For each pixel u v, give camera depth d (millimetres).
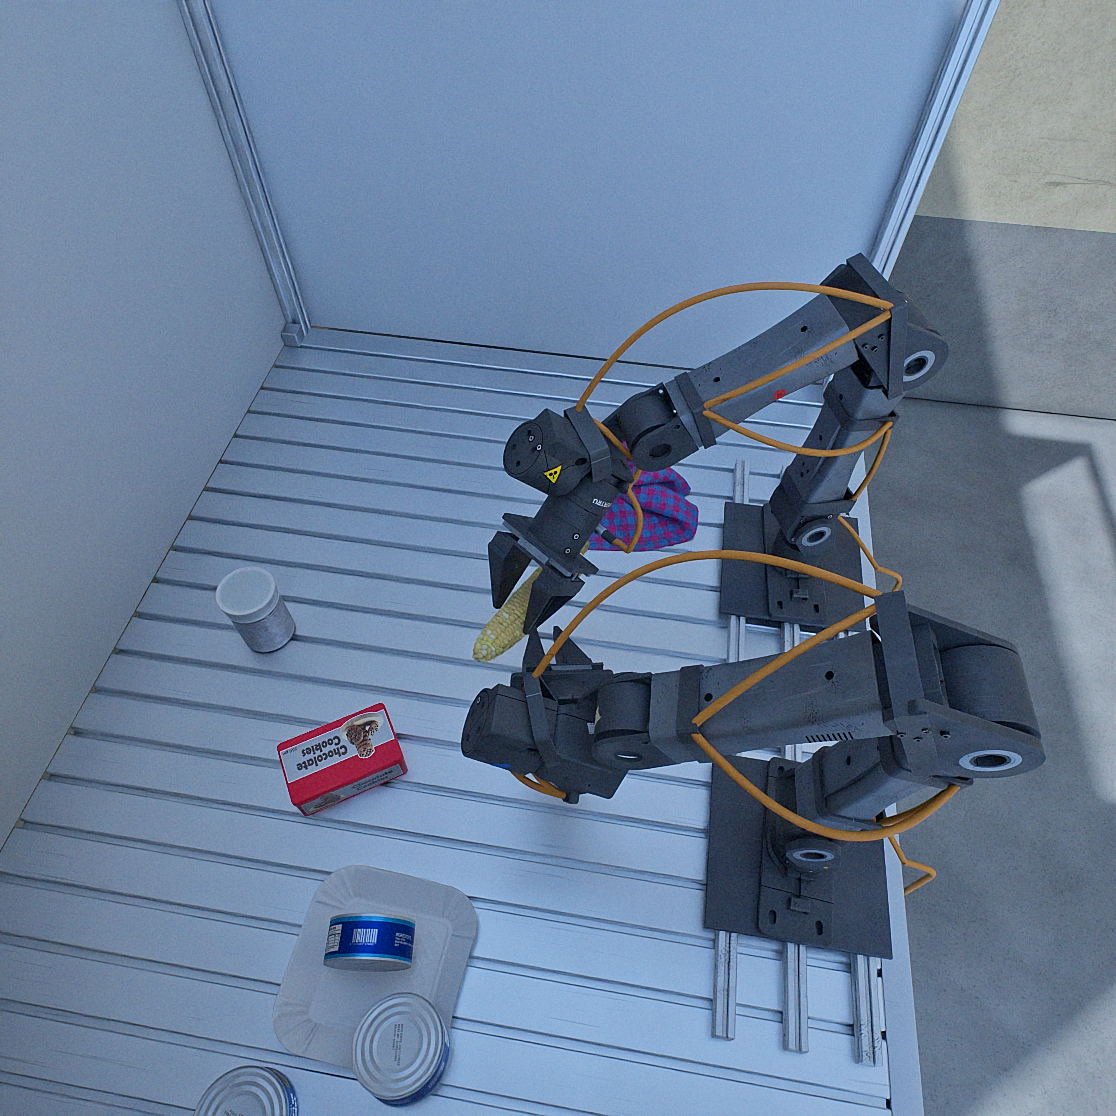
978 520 2189
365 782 880
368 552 1097
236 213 1151
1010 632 1977
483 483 1174
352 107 1058
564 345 1332
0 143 738
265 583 947
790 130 994
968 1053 1449
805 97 960
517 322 1308
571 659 780
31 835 867
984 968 1532
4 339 772
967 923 1579
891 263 1086
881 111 959
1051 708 1857
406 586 1065
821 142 1000
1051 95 1732
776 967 798
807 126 987
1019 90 1733
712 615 1043
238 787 901
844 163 1016
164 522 1077
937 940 1560
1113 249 1989
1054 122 1774
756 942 811
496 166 1094
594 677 753
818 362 712
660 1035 762
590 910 828
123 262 926
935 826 1692
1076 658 1936
